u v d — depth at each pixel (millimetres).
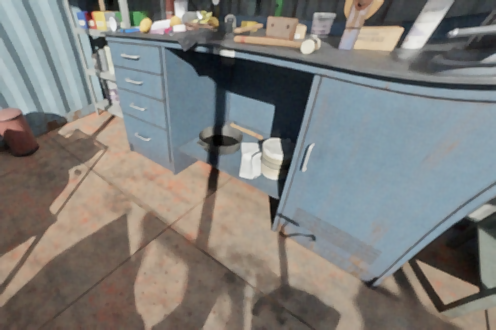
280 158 1253
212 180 1708
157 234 1367
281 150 1275
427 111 626
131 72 1404
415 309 1011
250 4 1328
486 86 545
